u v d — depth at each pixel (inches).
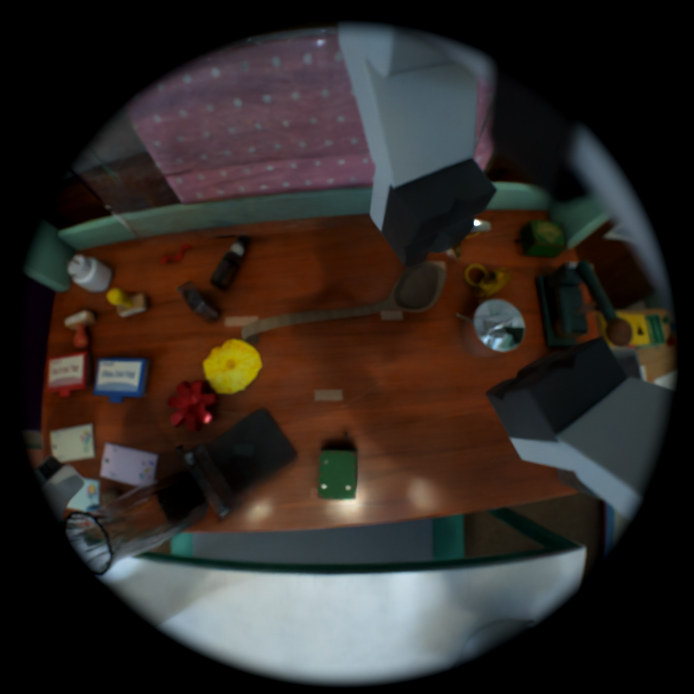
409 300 18.15
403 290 18.38
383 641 17.56
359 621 17.92
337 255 19.78
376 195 2.19
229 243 20.02
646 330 30.38
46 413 17.41
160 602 17.95
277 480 16.69
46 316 20.62
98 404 17.60
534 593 18.05
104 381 17.22
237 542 38.64
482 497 16.42
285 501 16.43
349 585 18.50
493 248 19.92
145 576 18.38
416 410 17.54
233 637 17.52
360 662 17.16
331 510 16.33
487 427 17.30
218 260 19.74
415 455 16.98
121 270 19.67
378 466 16.85
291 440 17.18
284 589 18.42
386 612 18.05
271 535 38.90
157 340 18.52
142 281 19.46
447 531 42.49
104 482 16.52
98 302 19.15
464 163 1.99
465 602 18.11
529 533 24.93
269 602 18.20
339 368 18.10
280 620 17.91
